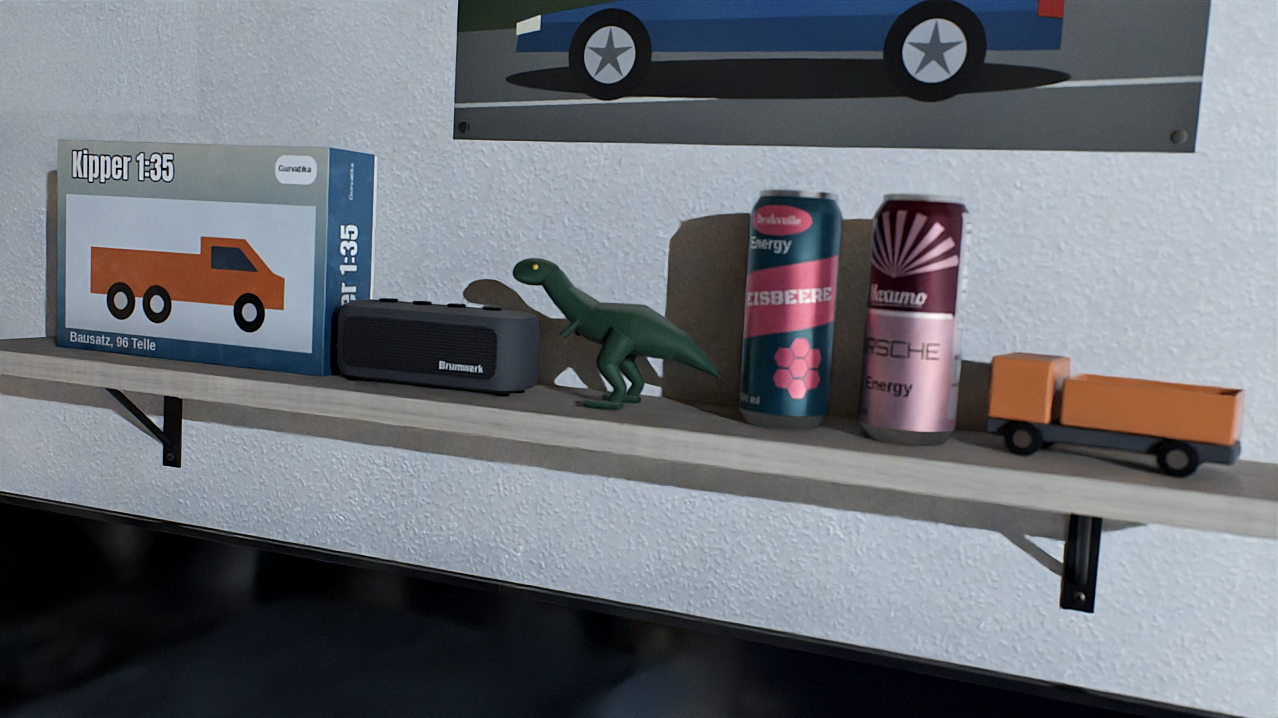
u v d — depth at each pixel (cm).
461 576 92.5
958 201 77.4
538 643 90.1
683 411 88.5
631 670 87.2
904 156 88.0
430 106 103.5
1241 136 79.4
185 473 117.1
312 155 96.0
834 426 85.1
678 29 94.0
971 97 85.7
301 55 108.4
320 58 107.6
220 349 101.0
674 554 97.4
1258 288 79.6
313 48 107.8
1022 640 87.1
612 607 87.3
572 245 99.1
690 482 96.4
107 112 117.8
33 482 125.2
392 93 104.9
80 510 107.4
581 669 88.8
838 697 81.2
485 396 90.7
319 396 90.6
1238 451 72.6
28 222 123.0
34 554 110.2
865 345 80.1
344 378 96.9
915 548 89.7
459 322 90.7
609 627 87.7
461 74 101.9
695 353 86.9
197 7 112.6
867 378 79.5
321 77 107.7
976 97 85.6
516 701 91.2
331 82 107.3
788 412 81.4
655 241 96.2
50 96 120.6
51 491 124.3
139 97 116.1
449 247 103.7
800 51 90.3
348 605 96.8
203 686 103.3
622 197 97.0
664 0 94.3
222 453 115.2
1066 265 84.2
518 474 102.6
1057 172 84.0
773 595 94.3
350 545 110.0
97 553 107.1
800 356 81.1
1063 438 75.8
